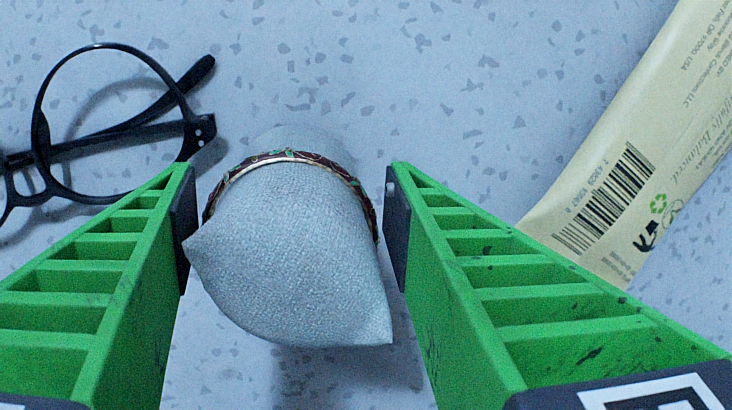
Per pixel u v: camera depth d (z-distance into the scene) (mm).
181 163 125
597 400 63
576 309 88
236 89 180
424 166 200
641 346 80
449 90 193
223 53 176
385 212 138
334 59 183
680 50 185
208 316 203
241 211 110
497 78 195
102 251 89
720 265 239
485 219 110
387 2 180
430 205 121
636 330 79
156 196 108
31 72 163
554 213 194
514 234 104
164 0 166
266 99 183
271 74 181
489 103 197
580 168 192
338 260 115
